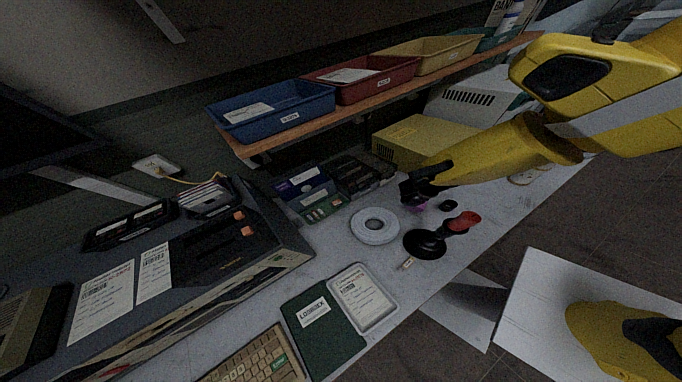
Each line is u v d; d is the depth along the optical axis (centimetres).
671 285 87.4
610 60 8.3
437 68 44.9
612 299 37.2
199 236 32.4
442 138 62.6
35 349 25.7
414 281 46.5
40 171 31.9
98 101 31.0
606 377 30.6
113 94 31.3
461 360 80.8
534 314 37.5
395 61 44.0
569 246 105.9
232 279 33.3
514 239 113.3
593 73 8.8
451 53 43.4
